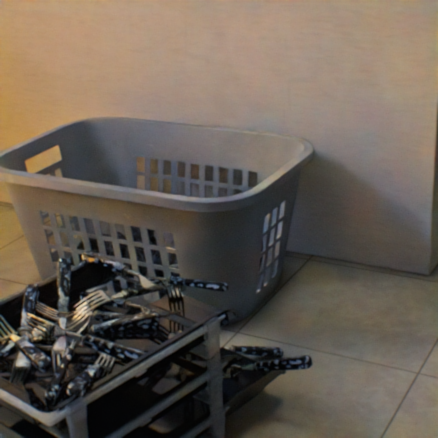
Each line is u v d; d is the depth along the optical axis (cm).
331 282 172.7
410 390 137.0
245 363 137.3
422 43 157.3
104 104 196.5
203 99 183.6
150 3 181.4
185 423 125.1
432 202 167.4
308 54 168.6
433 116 161.2
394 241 174.1
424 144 163.9
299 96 172.7
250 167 177.1
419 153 165.0
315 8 164.6
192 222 146.5
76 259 165.0
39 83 203.4
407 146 165.7
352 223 177.2
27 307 119.8
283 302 165.9
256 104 178.0
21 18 199.1
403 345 149.5
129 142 189.9
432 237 170.9
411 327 155.0
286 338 153.5
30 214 164.8
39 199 161.5
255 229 151.9
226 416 126.0
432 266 174.3
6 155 171.2
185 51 181.5
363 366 144.0
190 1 176.8
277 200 157.7
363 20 161.0
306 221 182.2
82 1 189.4
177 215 147.2
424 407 132.7
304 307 163.7
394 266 176.1
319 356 147.5
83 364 114.0
